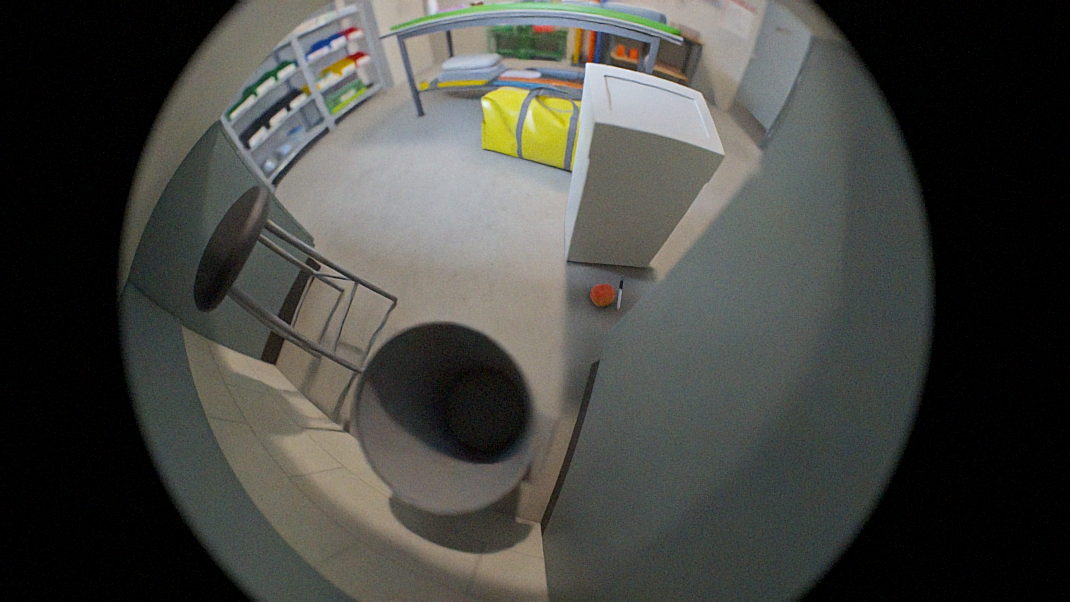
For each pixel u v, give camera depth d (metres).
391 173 1.182
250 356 0.567
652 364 0.317
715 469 0.119
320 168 1.324
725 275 0.194
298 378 0.698
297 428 0.434
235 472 0.124
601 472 0.333
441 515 0.427
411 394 0.491
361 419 0.314
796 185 0.096
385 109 1.691
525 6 0.668
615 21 0.622
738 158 1.374
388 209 1.052
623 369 0.435
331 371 0.722
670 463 0.180
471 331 0.382
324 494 0.272
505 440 0.646
